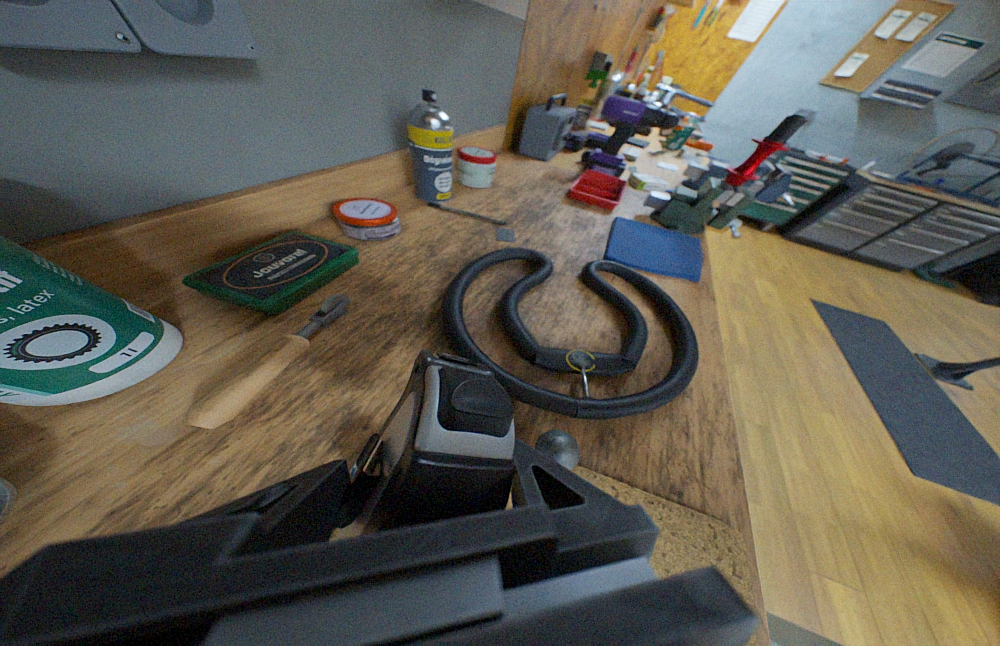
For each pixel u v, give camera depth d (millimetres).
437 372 117
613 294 357
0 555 138
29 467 162
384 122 410
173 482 168
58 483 159
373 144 414
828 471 1098
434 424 89
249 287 254
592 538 69
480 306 322
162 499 162
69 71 180
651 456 233
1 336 136
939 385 1619
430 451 83
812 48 2136
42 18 141
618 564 52
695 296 420
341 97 338
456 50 458
